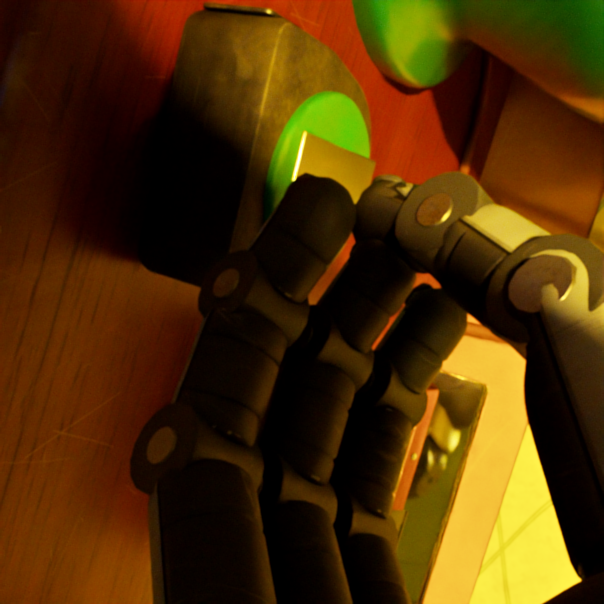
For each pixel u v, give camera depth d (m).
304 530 0.140
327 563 0.137
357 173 0.227
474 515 0.442
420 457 0.327
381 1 0.264
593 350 0.112
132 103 0.196
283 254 0.144
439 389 0.325
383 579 0.153
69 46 0.174
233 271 0.146
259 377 0.140
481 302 0.137
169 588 0.115
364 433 0.169
